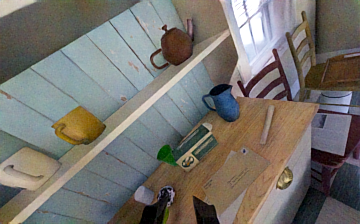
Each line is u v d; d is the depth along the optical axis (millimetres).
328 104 965
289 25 1013
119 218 552
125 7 419
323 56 1530
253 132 491
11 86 340
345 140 625
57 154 424
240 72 865
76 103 421
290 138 401
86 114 326
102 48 427
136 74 502
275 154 392
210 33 496
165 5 504
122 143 531
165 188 493
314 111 421
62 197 458
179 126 672
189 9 483
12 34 225
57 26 283
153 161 633
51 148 412
